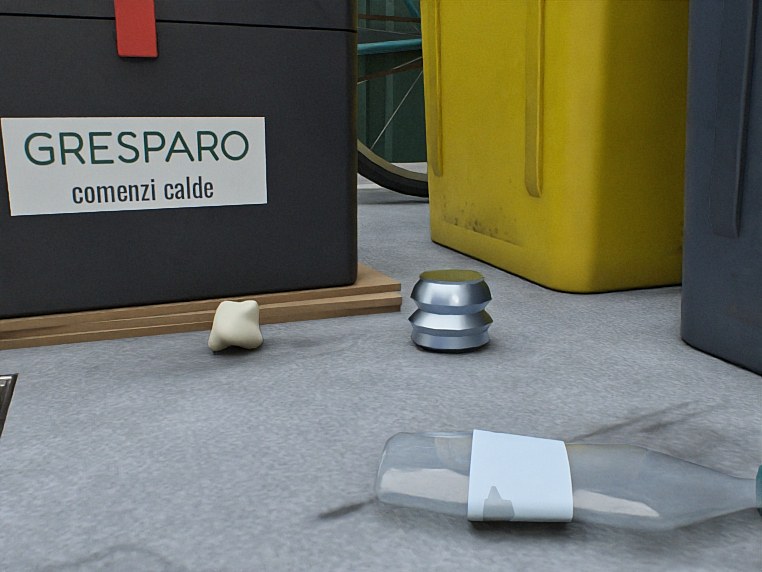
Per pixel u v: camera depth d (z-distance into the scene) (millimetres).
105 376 561
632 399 525
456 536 355
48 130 602
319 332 675
